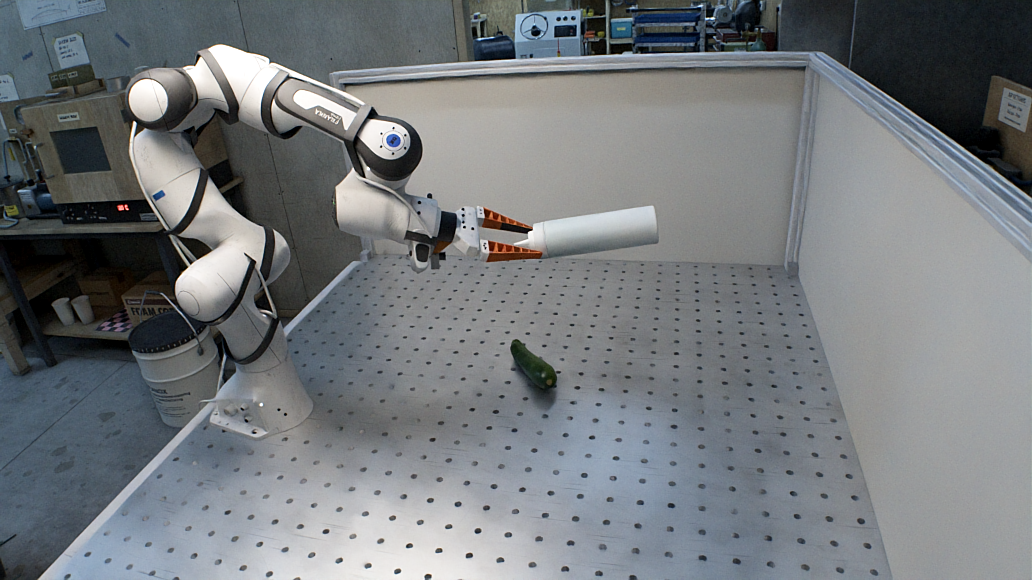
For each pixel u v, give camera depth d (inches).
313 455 46.65
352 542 38.93
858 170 44.14
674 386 50.42
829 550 34.88
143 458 94.30
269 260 45.65
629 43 409.20
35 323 117.57
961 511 25.31
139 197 94.74
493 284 69.79
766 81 58.94
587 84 63.43
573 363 54.61
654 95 62.31
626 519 38.80
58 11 108.49
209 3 102.29
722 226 67.11
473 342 59.07
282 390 48.72
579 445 45.31
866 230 41.99
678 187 66.28
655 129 63.94
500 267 73.07
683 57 58.78
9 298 117.01
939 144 27.95
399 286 70.95
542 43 286.99
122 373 117.43
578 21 283.15
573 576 35.41
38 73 116.26
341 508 41.85
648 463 43.01
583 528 38.50
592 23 408.08
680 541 36.84
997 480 22.49
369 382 54.65
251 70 39.77
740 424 45.58
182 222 41.89
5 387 115.91
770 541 36.04
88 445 97.96
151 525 41.07
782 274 65.69
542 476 42.87
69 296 145.14
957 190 25.23
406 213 41.97
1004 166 48.37
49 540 79.40
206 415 52.29
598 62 61.24
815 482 39.72
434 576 36.21
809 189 60.82
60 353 126.59
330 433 48.83
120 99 87.85
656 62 59.88
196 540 39.71
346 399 52.69
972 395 25.32
